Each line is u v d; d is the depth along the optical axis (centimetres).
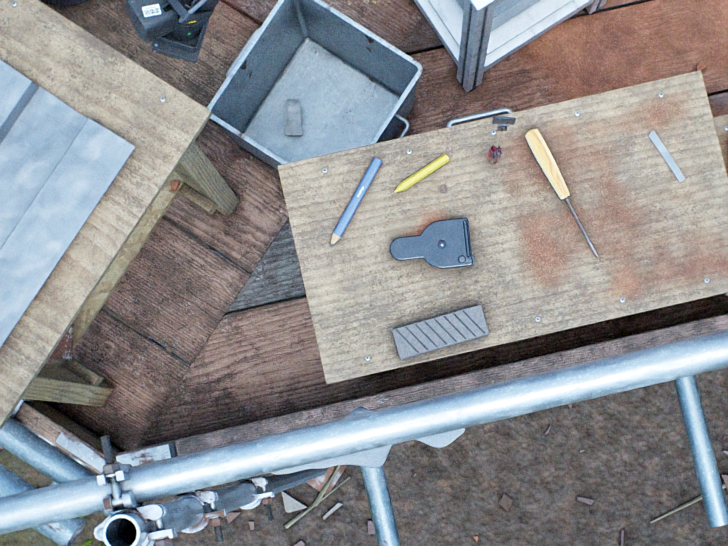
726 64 309.4
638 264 235.5
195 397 303.2
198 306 304.8
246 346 304.1
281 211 306.4
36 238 222.2
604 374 186.4
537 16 294.5
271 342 304.2
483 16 256.7
